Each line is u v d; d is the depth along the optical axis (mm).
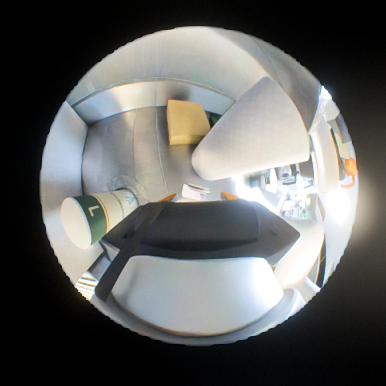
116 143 133
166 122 195
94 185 103
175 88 131
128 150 151
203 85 150
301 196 3503
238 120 65
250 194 335
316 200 1671
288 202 3549
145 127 168
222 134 94
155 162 183
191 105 182
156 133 184
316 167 142
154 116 178
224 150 105
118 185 138
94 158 100
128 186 150
